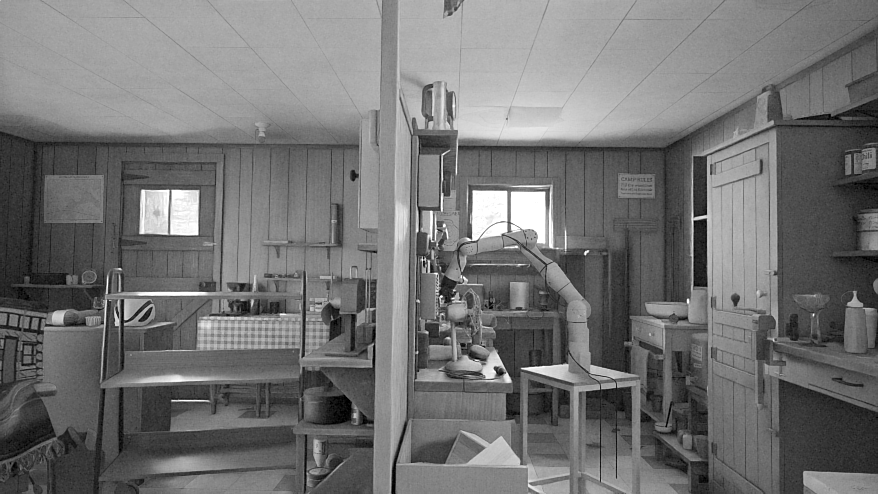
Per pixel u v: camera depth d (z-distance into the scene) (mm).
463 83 3209
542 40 2588
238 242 4869
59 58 2905
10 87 3403
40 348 2774
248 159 4896
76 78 3216
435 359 2103
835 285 2353
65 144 4926
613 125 4097
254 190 4884
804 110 2915
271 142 4831
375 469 1288
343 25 2457
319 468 2061
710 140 3979
